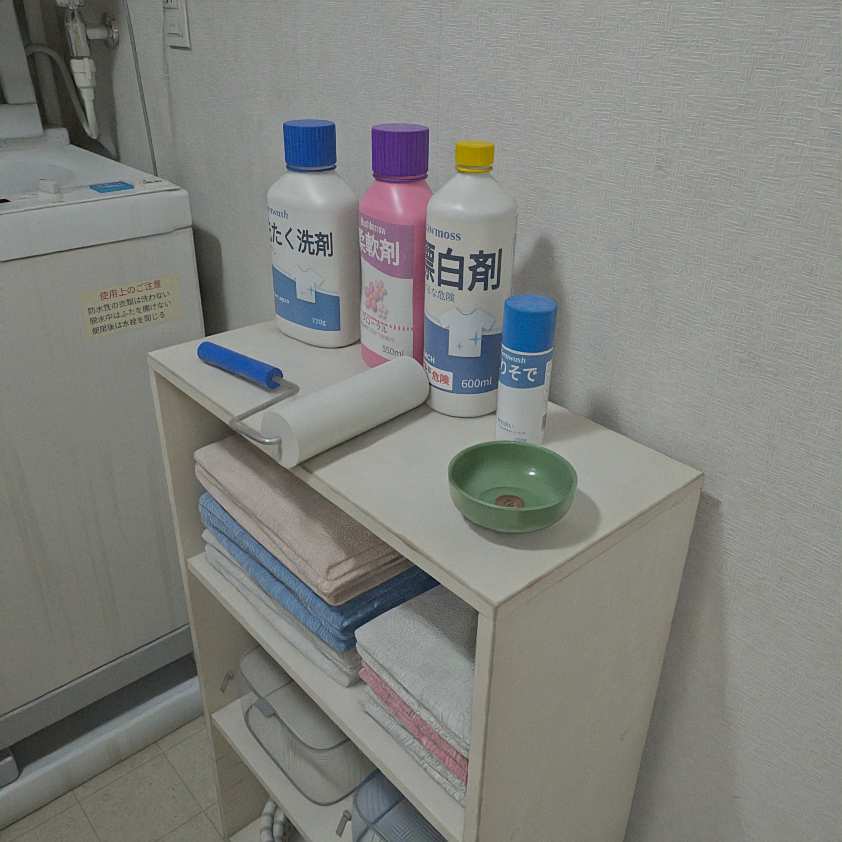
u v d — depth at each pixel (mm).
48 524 1215
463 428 741
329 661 836
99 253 1114
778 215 589
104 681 1394
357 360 872
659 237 670
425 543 586
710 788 821
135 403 1237
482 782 613
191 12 1126
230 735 1108
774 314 614
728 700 767
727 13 572
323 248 839
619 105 660
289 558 789
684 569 759
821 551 645
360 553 774
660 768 869
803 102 552
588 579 605
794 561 667
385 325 802
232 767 1214
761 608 706
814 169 560
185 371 840
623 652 706
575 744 711
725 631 744
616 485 659
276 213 857
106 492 1261
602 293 732
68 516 1232
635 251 692
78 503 1236
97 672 1378
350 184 969
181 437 934
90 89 1339
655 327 700
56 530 1228
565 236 745
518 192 772
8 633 1238
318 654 845
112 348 1179
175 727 1466
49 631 1286
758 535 685
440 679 696
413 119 851
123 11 1282
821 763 708
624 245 698
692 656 785
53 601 1270
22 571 1215
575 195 722
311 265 853
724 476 693
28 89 1379
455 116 804
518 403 688
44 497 1194
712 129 607
